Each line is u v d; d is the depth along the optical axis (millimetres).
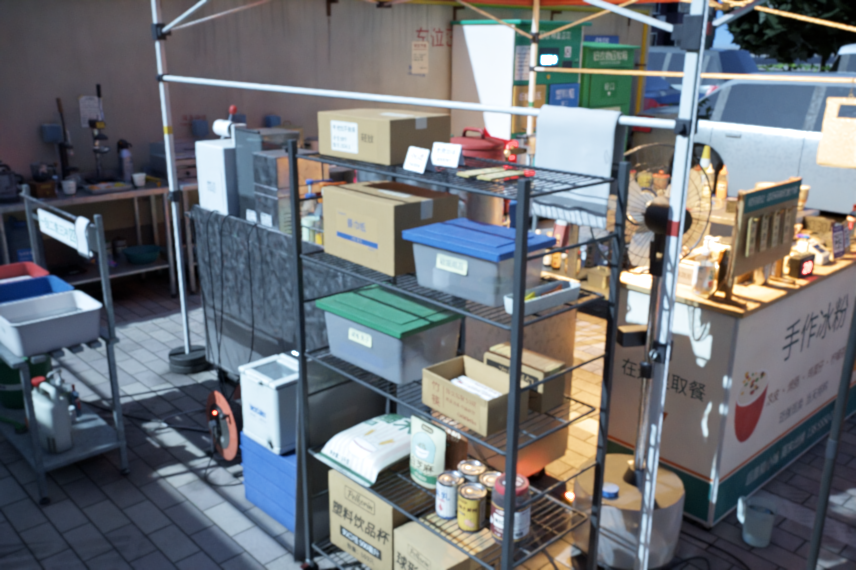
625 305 3038
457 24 7476
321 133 2244
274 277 3530
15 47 5078
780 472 3405
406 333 2148
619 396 3148
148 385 4186
